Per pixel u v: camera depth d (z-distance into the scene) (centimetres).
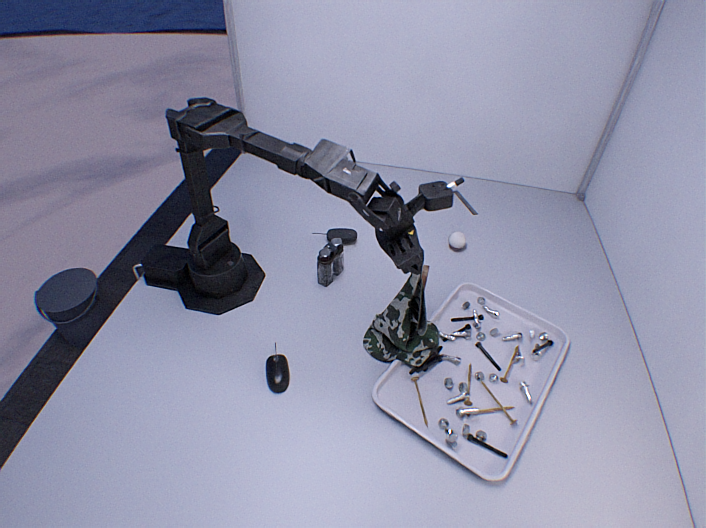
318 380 79.8
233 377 79.2
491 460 69.2
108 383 76.3
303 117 135.8
